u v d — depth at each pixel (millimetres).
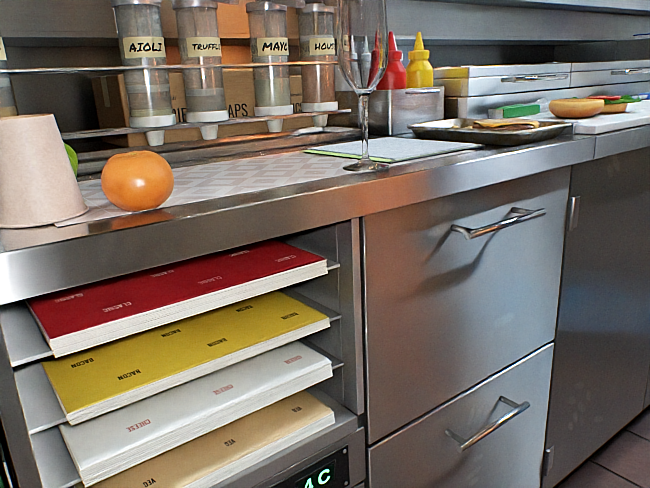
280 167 693
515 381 933
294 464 654
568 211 918
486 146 802
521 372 939
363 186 581
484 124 835
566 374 1051
